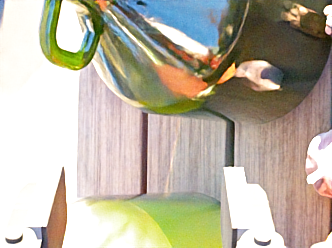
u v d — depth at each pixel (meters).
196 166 0.687
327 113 0.599
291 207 0.618
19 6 1.822
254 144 0.645
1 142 1.846
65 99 1.690
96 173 0.777
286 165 0.623
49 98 1.729
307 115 0.611
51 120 1.720
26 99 1.787
